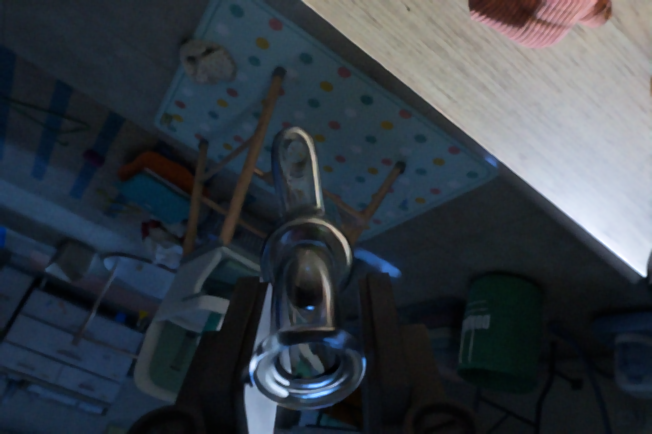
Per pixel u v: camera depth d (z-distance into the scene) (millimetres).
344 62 1421
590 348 2645
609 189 321
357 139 1696
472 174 1686
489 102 287
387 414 82
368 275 112
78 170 2507
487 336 2067
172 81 1706
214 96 1712
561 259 1986
